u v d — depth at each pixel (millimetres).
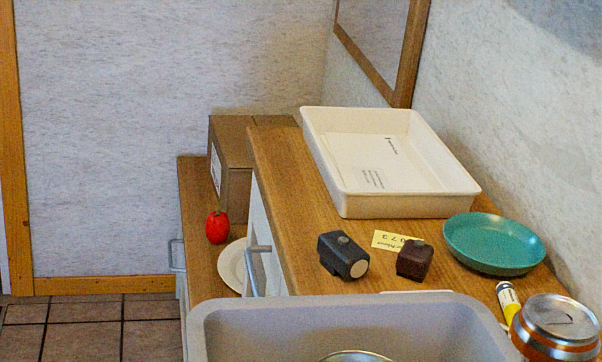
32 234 1998
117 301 2101
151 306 2095
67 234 2018
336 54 1808
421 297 517
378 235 875
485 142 1026
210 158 1837
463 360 523
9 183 1899
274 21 1842
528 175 912
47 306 2046
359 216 901
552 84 860
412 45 1248
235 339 494
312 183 979
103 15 1754
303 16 1850
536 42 895
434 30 1206
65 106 1844
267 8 1822
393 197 893
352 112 1116
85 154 1916
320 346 511
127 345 1940
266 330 496
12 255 2001
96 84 1832
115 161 1941
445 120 1161
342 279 787
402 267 788
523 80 925
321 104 1954
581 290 801
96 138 1900
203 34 1823
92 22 1757
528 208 911
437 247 867
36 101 1824
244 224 1671
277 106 1955
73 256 2055
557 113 849
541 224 882
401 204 902
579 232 805
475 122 1057
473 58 1064
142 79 1848
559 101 845
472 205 972
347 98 1710
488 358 489
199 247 1567
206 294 1423
